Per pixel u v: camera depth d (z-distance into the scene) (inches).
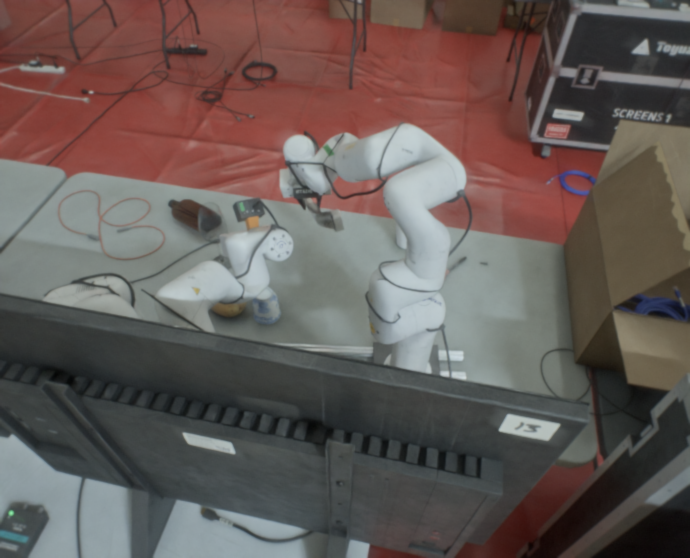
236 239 43.81
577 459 48.03
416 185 35.77
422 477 26.93
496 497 26.85
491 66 157.92
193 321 35.71
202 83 148.62
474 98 145.46
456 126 136.04
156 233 66.89
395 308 39.71
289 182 51.65
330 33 171.17
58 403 28.80
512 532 70.73
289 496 34.19
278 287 61.22
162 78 149.84
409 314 42.47
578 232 61.14
